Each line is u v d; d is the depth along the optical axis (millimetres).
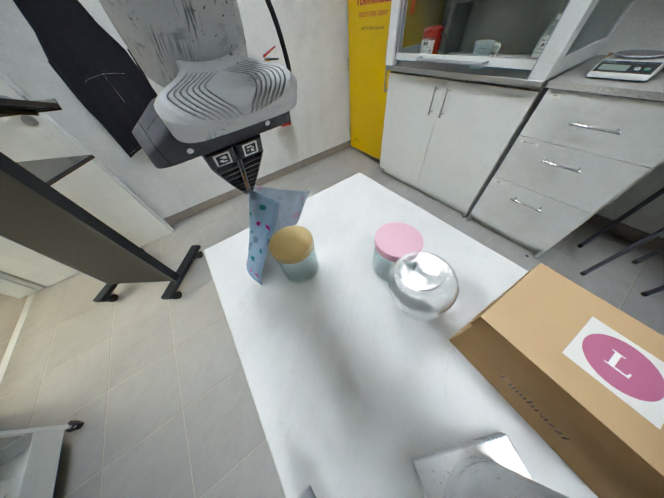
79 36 1004
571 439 184
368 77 1762
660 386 158
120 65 1132
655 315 1011
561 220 1071
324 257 403
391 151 1801
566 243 1333
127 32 107
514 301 211
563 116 884
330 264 391
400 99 1477
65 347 1190
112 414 954
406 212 466
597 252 1268
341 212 488
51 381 1075
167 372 1050
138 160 1461
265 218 322
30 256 1340
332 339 301
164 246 1677
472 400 242
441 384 255
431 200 1739
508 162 1131
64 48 1000
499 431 223
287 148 2080
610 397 157
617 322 190
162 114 106
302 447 229
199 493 766
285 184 2123
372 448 224
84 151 1201
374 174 2088
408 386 256
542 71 848
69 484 815
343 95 2090
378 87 1731
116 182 1350
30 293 1475
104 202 1380
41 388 1057
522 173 1105
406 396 250
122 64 1134
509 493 136
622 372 166
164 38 107
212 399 956
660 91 680
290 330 316
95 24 1016
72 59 1031
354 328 309
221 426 888
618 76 774
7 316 1370
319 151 2335
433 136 1416
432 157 1504
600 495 186
